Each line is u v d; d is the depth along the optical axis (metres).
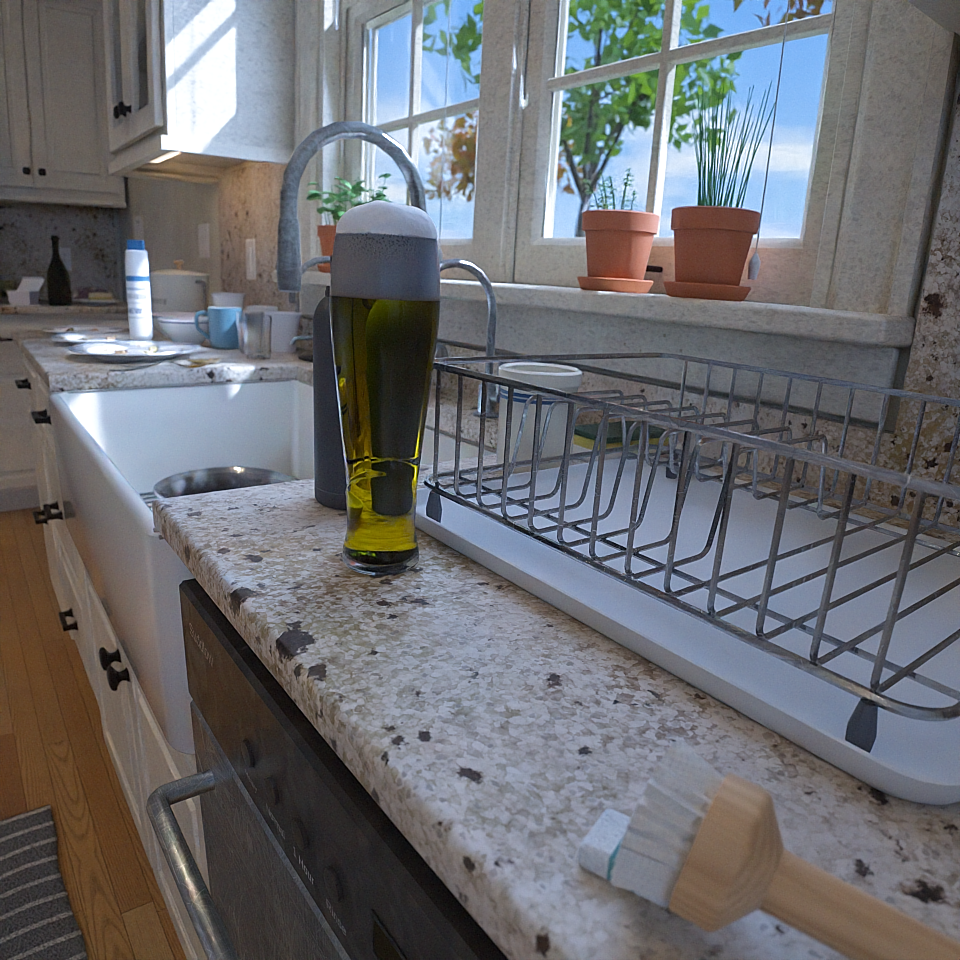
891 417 0.716
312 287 1.742
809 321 0.687
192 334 1.782
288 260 1.025
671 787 0.218
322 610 0.439
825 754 0.314
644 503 0.513
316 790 0.385
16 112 2.915
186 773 0.769
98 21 3.001
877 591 0.502
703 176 0.814
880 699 0.307
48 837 1.366
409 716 0.339
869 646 0.421
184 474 1.340
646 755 0.319
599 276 0.928
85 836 1.390
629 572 0.423
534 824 0.275
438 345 1.150
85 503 0.980
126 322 3.176
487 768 0.306
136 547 0.684
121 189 3.264
